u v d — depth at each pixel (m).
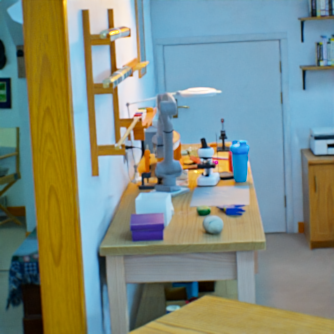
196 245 3.250
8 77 7.691
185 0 6.607
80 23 3.170
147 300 4.455
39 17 2.765
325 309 5.045
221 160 4.957
